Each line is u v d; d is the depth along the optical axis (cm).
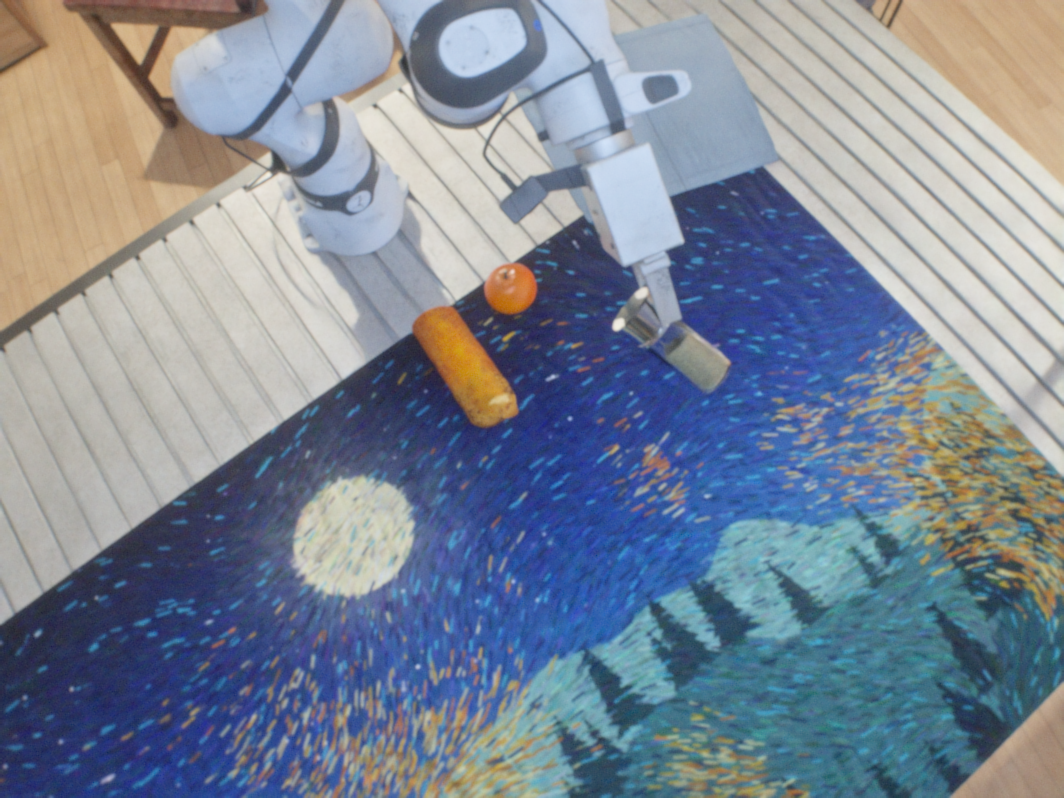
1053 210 113.6
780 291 110.0
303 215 106.5
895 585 96.4
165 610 97.5
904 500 99.9
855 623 95.0
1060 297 108.9
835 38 125.2
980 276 110.4
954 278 110.2
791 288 110.1
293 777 90.7
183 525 101.1
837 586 96.6
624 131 65.8
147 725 92.9
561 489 101.5
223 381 107.7
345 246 111.9
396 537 100.0
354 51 81.2
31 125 210.5
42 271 194.5
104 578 98.9
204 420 105.9
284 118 85.4
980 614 94.9
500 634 95.8
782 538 98.7
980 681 92.2
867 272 110.7
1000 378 105.3
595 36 62.0
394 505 101.3
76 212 200.1
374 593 97.7
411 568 98.7
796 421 103.7
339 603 97.4
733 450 102.6
